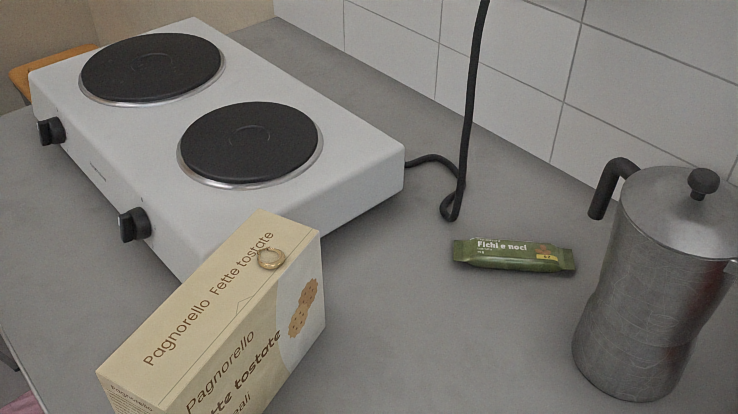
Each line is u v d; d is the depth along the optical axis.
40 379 0.554
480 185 0.764
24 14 1.816
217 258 0.495
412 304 0.623
